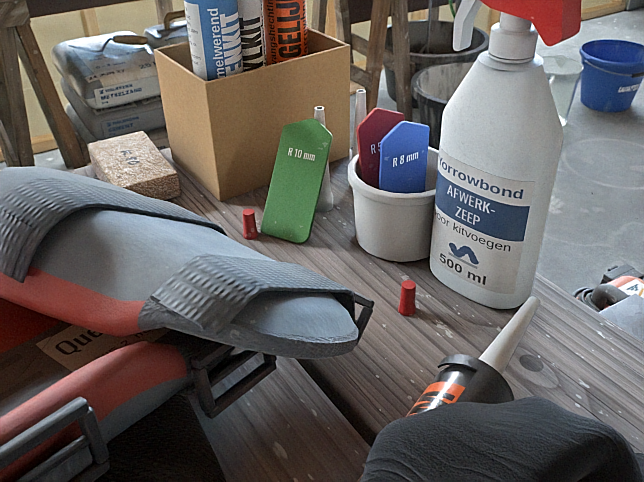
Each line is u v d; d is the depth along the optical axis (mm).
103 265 368
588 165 2574
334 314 401
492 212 496
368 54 2624
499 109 460
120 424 352
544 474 316
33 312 429
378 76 2643
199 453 393
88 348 409
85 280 368
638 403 461
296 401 469
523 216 488
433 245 566
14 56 1931
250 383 395
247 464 427
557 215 2290
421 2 3251
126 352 341
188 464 379
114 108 2196
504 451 324
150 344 353
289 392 476
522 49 443
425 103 2543
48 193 389
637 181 2467
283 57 724
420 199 550
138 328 352
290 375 490
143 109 2219
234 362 385
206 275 346
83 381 317
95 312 361
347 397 473
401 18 2562
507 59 449
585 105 3018
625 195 2388
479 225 510
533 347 508
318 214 668
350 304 464
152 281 354
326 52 682
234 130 660
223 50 627
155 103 2238
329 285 426
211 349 367
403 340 517
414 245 585
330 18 3149
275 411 462
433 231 561
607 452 339
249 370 495
